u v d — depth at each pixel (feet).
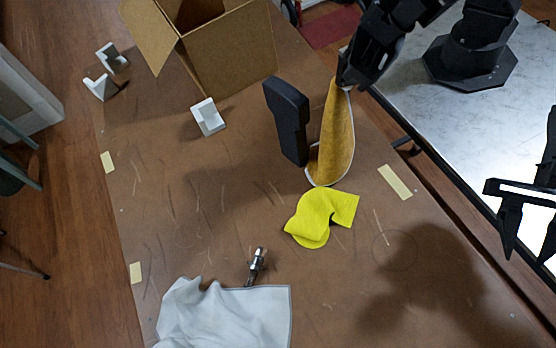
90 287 5.542
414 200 2.228
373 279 2.056
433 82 2.707
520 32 2.775
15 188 6.690
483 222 4.863
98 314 5.310
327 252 2.181
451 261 2.018
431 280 1.992
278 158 2.565
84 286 5.570
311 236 2.189
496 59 2.499
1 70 6.175
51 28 9.266
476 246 4.736
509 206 1.568
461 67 2.597
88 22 9.053
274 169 2.528
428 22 1.243
